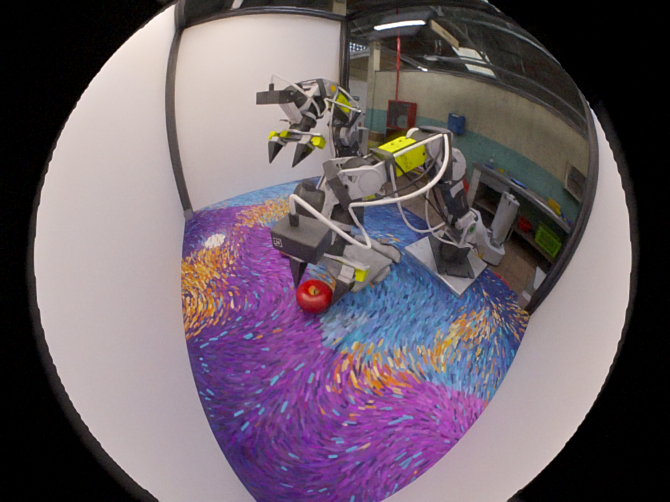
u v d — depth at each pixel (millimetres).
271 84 287
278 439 224
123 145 163
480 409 233
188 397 215
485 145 2188
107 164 121
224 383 290
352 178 313
